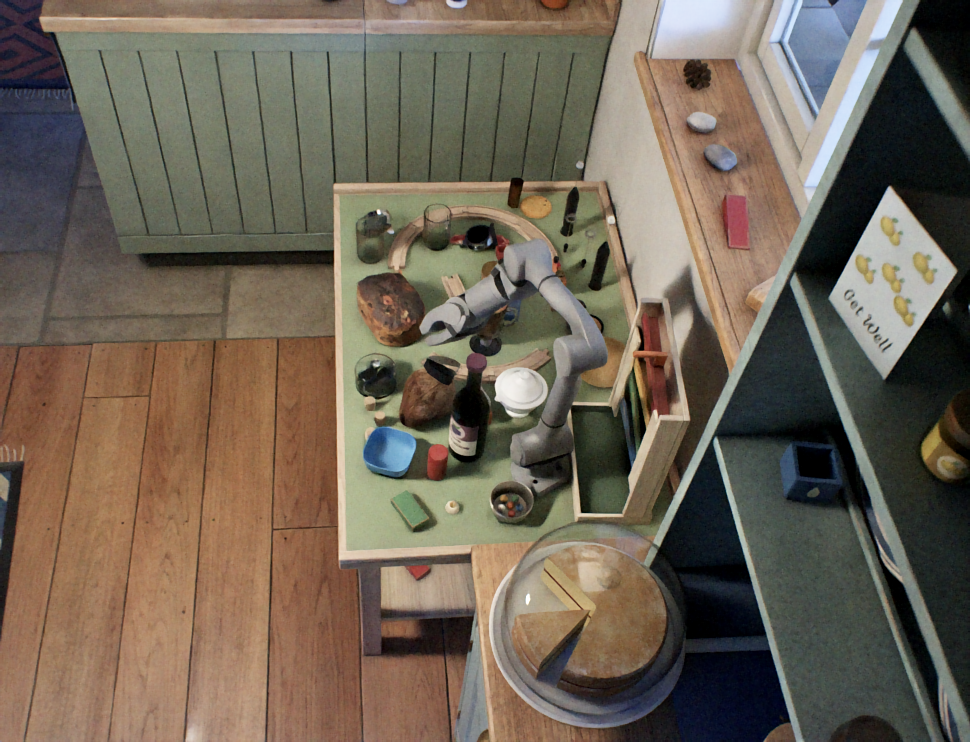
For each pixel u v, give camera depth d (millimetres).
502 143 2719
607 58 2534
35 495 2562
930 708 1043
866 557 1153
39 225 3128
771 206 1926
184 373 2825
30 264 3029
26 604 2387
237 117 2571
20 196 3198
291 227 2900
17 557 2457
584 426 2115
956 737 1019
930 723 1034
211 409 2759
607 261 2291
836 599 1123
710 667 1462
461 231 2449
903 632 1093
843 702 1052
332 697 2304
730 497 1204
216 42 2384
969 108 723
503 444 2083
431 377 2036
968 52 765
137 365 2831
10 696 2255
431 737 2265
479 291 1871
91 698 2265
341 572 2493
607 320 2308
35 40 3672
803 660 1077
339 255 2373
